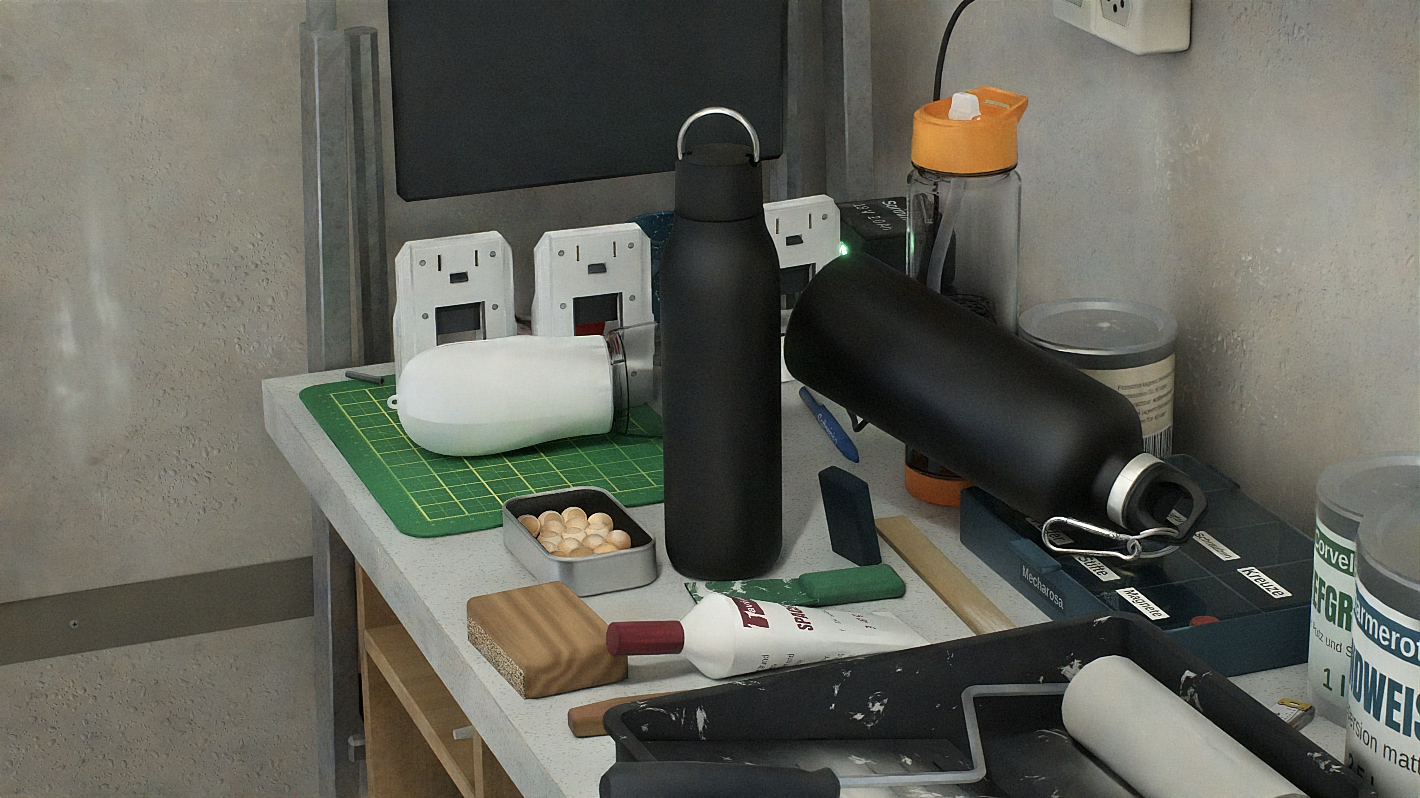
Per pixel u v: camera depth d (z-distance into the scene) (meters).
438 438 2.076
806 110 2.609
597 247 2.138
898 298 1.901
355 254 2.320
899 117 2.483
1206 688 1.632
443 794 2.403
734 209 1.827
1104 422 1.823
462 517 2.001
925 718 1.677
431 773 2.394
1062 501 1.827
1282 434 1.980
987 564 1.921
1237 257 2.004
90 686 2.545
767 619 1.769
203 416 2.506
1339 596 1.686
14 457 2.461
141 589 2.532
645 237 2.154
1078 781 1.647
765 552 1.899
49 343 2.441
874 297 1.904
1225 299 2.026
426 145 2.272
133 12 2.382
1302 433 1.956
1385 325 1.848
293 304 2.503
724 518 1.880
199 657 2.571
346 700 2.380
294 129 2.457
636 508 2.019
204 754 2.600
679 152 1.842
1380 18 1.809
